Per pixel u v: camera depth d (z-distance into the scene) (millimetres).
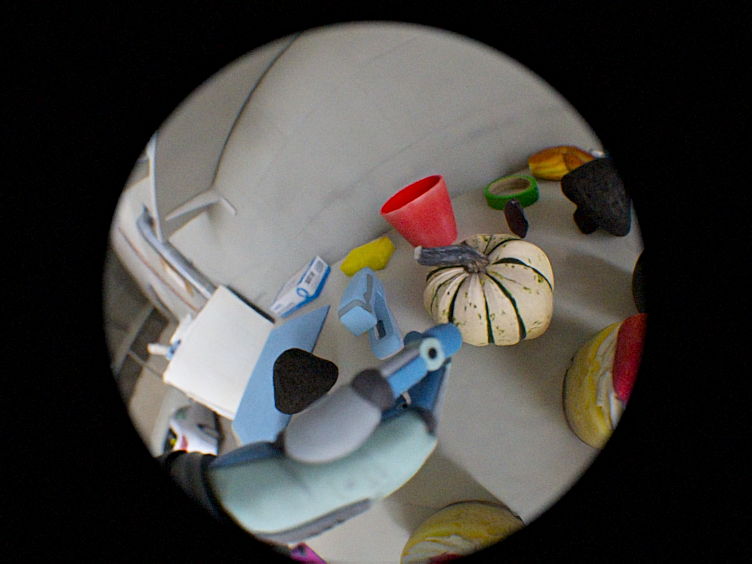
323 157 306
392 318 206
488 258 96
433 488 71
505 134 188
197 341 530
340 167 324
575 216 94
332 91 184
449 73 125
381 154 292
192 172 211
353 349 230
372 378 55
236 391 612
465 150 246
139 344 3621
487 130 197
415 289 228
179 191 212
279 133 253
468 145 236
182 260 629
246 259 611
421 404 57
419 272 246
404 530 50
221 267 687
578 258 91
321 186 365
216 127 164
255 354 775
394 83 165
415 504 66
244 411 321
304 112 219
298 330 390
